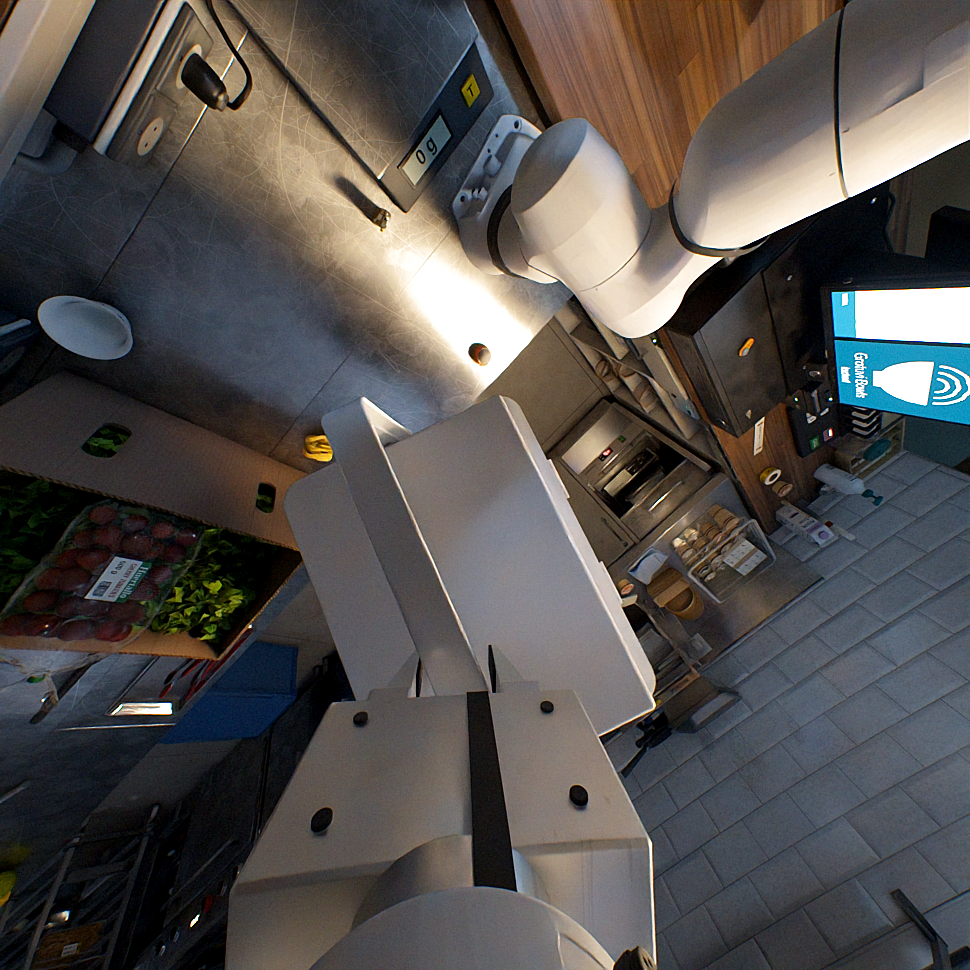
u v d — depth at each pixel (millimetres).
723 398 942
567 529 343
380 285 663
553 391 2038
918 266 720
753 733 1532
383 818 120
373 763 140
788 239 753
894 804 1280
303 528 352
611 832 116
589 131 333
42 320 496
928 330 654
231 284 589
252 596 685
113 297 554
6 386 571
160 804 2786
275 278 604
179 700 1041
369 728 158
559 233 367
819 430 1337
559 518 343
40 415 498
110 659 831
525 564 339
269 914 104
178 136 496
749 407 1000
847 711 1413
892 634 1429
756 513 1616
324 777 135
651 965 77
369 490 246
